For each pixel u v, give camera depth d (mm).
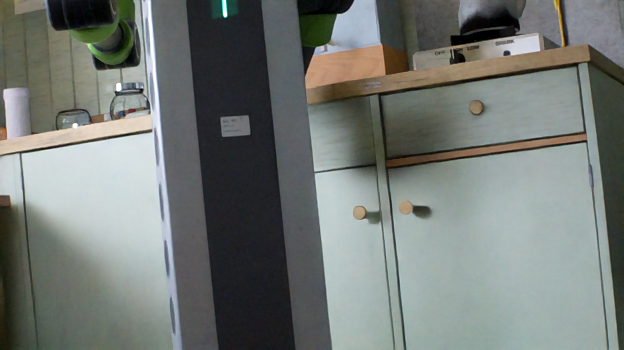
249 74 1963
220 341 1910
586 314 2354
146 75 3444
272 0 1986
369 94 2545
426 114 2505
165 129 1928
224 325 1914
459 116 2476
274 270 1940
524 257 2410
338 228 2576
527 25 2989
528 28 2988
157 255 2753
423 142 2505
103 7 2130
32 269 2896
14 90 2988
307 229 1960
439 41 3082
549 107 2400
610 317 2334
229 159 1942
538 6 2979
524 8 2993
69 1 2122
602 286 2346
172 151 1927
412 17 3122
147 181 2770
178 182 1924
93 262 2824
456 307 2464
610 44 2902
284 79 1977
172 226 1915
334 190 2582
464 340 2455
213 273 1919
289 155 1966
